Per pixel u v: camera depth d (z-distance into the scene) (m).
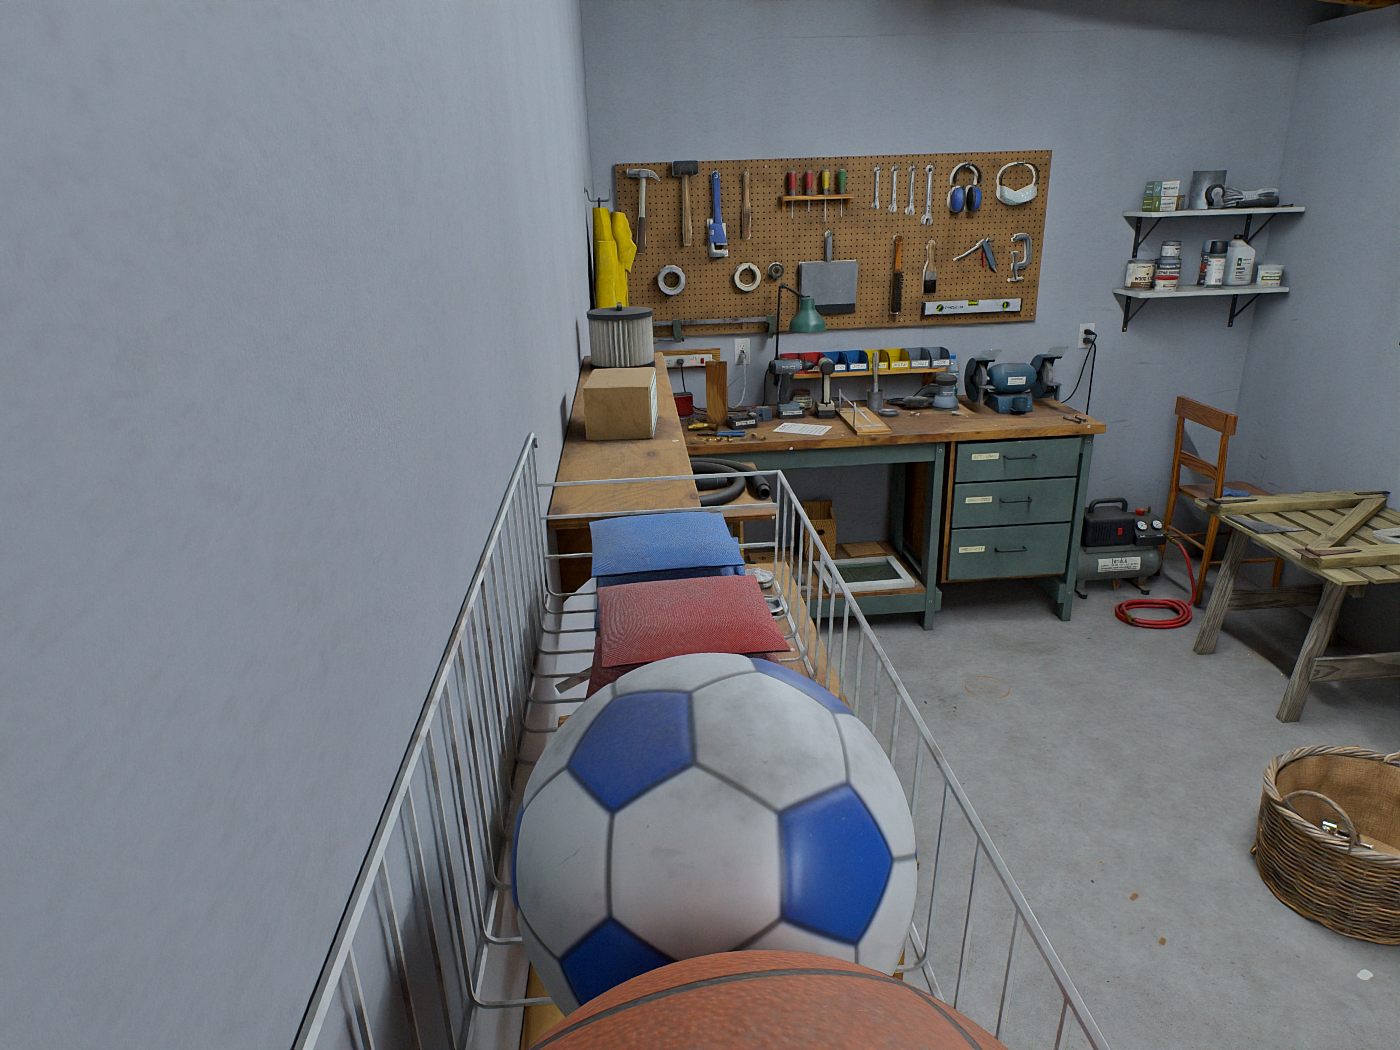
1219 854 2.580
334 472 0.357
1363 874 2.212
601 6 3.515
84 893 0.188
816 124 3.727
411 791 0.422
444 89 0.632
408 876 0.429
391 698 0.417
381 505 0.419
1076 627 3.904
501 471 0.794
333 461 0.356
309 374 0.336
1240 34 3.733
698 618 0.745
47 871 0.177
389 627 0.421
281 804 0.288
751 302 3.938
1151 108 3.809
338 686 0.347
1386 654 3.096
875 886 0.412
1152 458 4.378
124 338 0.214
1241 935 2.304
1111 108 3.796
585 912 0.400
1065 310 4.086
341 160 0.389
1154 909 2.395
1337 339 3.680
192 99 0.255
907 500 4.260
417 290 0.516
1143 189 3.924
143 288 0.224
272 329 0.303
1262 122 3.864
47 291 0.187
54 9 0.195
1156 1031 2.054
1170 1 3.669
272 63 0.317
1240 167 3.924
